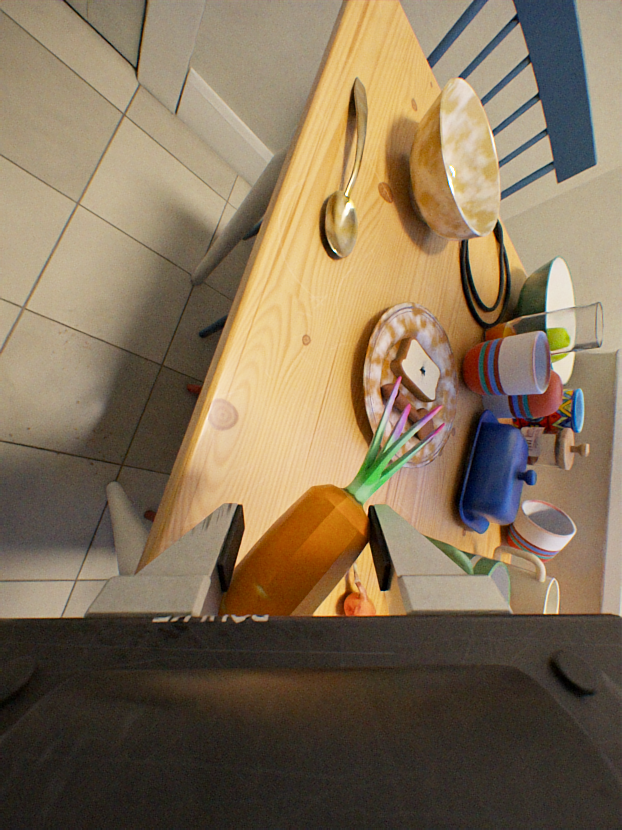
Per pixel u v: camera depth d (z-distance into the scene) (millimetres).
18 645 51
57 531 698
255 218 578
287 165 242
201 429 195
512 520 418
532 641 54
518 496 425
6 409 641
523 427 540
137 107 787
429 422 354
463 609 70
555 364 616
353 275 284
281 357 233
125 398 781
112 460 765
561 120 535
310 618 57
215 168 923
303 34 635
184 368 874
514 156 595
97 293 739
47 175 676
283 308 234
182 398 872
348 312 281
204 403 199
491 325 487
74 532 718
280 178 246
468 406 452
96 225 735
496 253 512
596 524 538
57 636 52
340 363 275
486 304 489
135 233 789
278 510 234
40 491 678
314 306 254
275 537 97
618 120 635
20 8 644
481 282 474
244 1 612
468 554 292
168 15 647
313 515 96
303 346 247
